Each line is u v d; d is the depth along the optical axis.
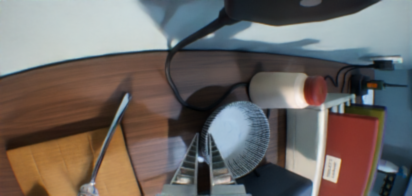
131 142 0.194
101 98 0.173
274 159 0.314
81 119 0.164
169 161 0.219
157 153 0.211
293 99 0.197
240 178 0.262
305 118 0.268
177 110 0.217
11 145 0.119
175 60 0.209
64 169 0.153
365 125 0.189
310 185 0.209
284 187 0.216
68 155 0.155
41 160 0.138
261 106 0.260
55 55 0.123
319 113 0.241
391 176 0.663
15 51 0.077
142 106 0.197
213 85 0.237
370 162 0.184
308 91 0.178
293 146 0.300
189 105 0.218
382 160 0.693
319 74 0.367
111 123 0.181
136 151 0.198
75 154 0.159
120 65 0.179
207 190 0.241
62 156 0.151
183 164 0.165
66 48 0.117
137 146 0.198
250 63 0.263
